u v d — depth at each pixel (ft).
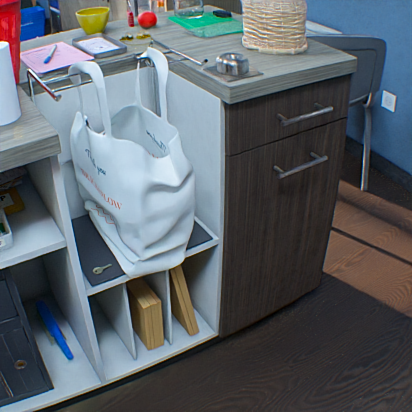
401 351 4.496
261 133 3.608
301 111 3.702
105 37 4.369
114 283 3.738
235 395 4.441
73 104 3.889
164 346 4.632
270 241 4.288
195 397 4.479
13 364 3.856
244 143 3.574
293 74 3.415
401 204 6.753
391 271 5.595
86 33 4.626
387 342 4.655
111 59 3.796
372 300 5.241
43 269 5.216
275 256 4.439
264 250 4.309
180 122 4.033
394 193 7.015
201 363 4.846
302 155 3.948
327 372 4.492
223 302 4.411
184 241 3.769
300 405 4.205
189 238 4.020
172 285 4.286
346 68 3.657
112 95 4.010
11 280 3.436
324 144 4.025
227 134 3.489
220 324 4.620
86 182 3.863
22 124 2.965
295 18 3.581
